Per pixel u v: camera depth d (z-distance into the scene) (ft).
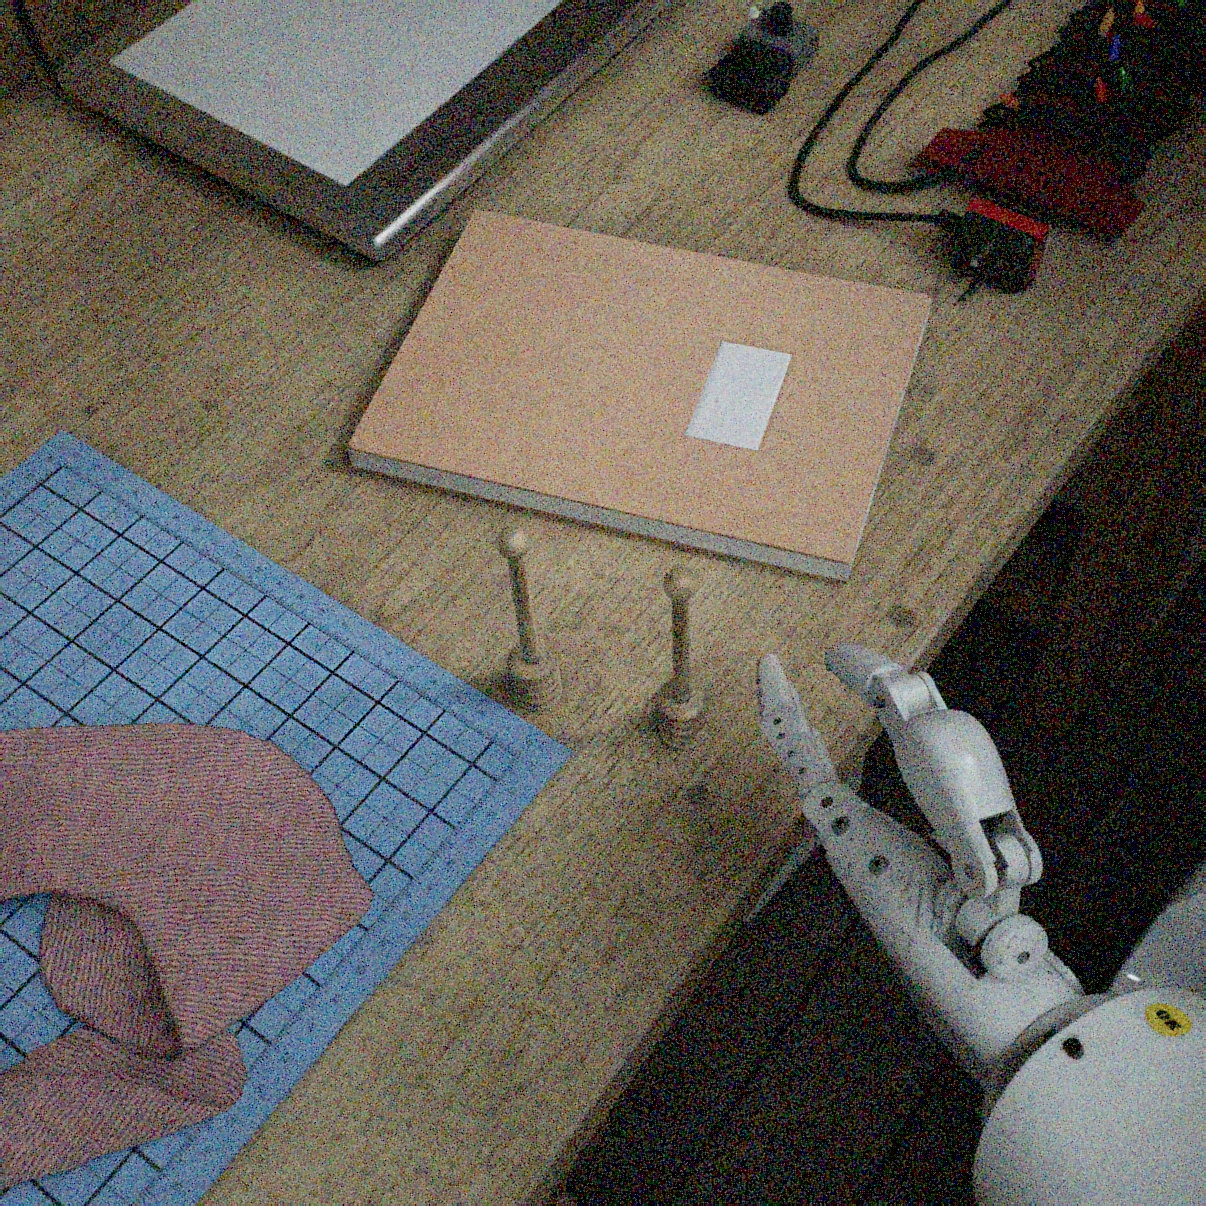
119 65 2.744
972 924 1.320
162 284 2.547
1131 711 5.363
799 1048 4.750
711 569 2.166
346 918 1.840
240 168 2.592
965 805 1.290
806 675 2.059
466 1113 1.753
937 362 2.368
